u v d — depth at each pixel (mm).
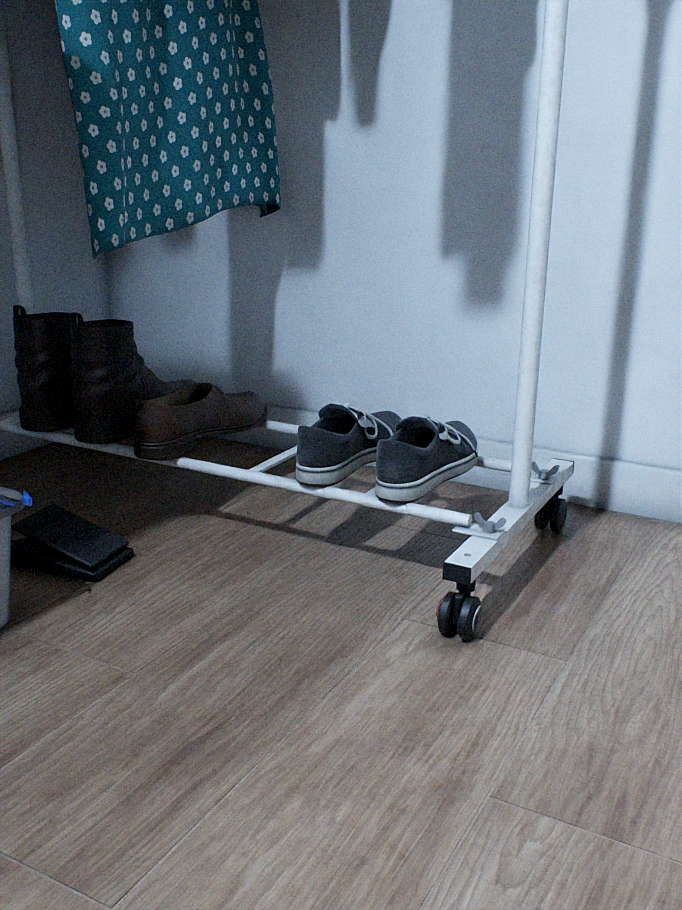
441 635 1037
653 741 852
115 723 870
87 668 963
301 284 1581
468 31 1326
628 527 1348
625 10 1220
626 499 1395
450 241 1428
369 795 776
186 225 1302
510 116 1331
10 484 1497
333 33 1427
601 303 1342
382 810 758
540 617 1080
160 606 1097
